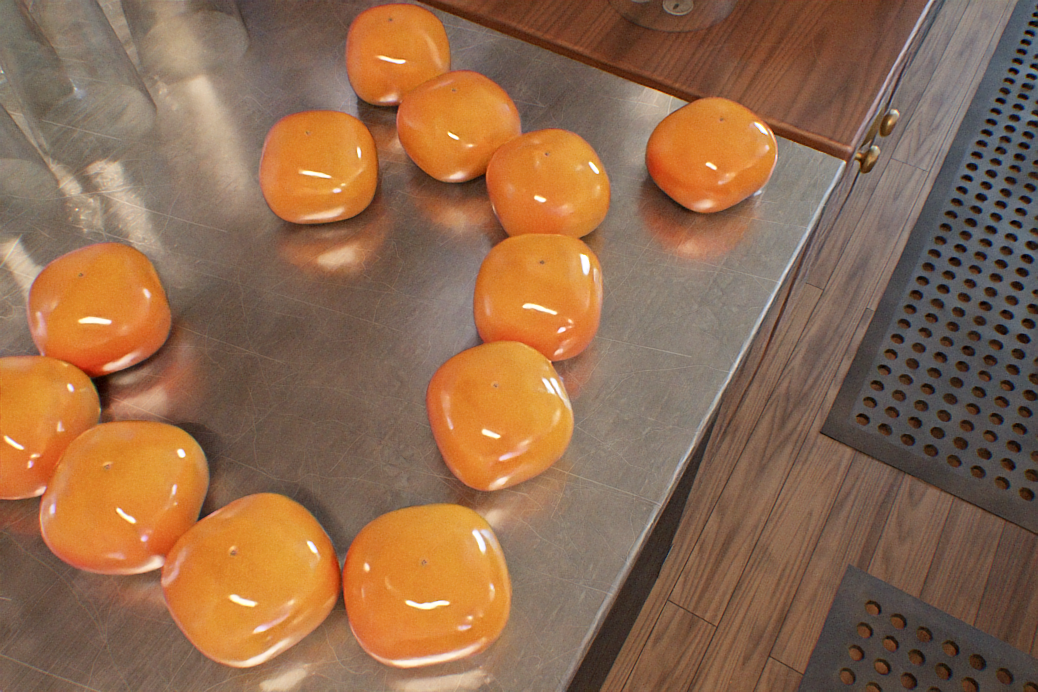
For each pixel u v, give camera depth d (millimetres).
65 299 504
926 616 1363
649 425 518
